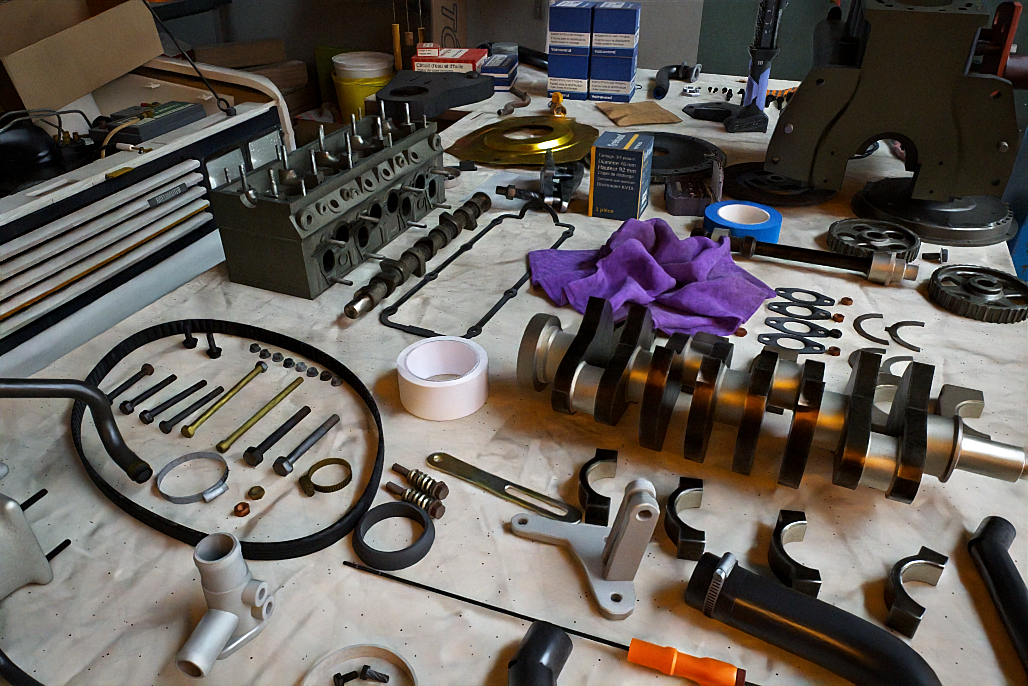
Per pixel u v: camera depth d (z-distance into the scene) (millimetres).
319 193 996
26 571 587
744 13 2900
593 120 1738
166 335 936
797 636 523
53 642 562
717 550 633
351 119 1180
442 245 1135
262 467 730
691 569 616
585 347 733
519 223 1232
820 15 2810
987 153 1072
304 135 3383
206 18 3789
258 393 835
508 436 766
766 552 630
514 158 1476
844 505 675
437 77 1935
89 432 779
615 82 1856
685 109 1802
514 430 774
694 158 1453
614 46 1811
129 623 577
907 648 501
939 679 527
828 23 1349
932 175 1116
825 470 716
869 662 499
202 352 909
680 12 2982
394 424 785
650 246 1045
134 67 2046
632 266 993
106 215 1563
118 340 934
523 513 659
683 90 1928
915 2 1078
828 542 638
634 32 1783
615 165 1190
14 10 1963
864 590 595
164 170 1703
